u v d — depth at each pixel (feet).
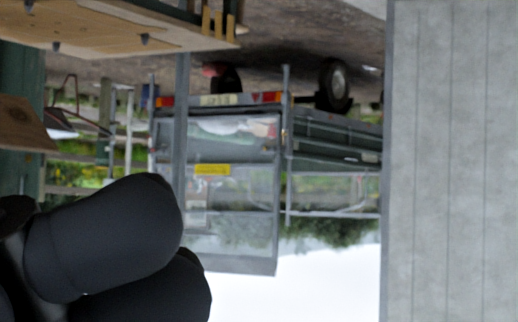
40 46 10.343
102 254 0.317
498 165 15.206
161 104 23.905
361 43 22.316
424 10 16.086
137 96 33.906
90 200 0.322
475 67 15.529
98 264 0.318
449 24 15.826
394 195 16.136
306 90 30.773
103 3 8.102
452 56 15.756
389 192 16.184
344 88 24.917
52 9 8.365
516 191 15.021
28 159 15.625
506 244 15.046
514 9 15.251
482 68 15.465
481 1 15.557
